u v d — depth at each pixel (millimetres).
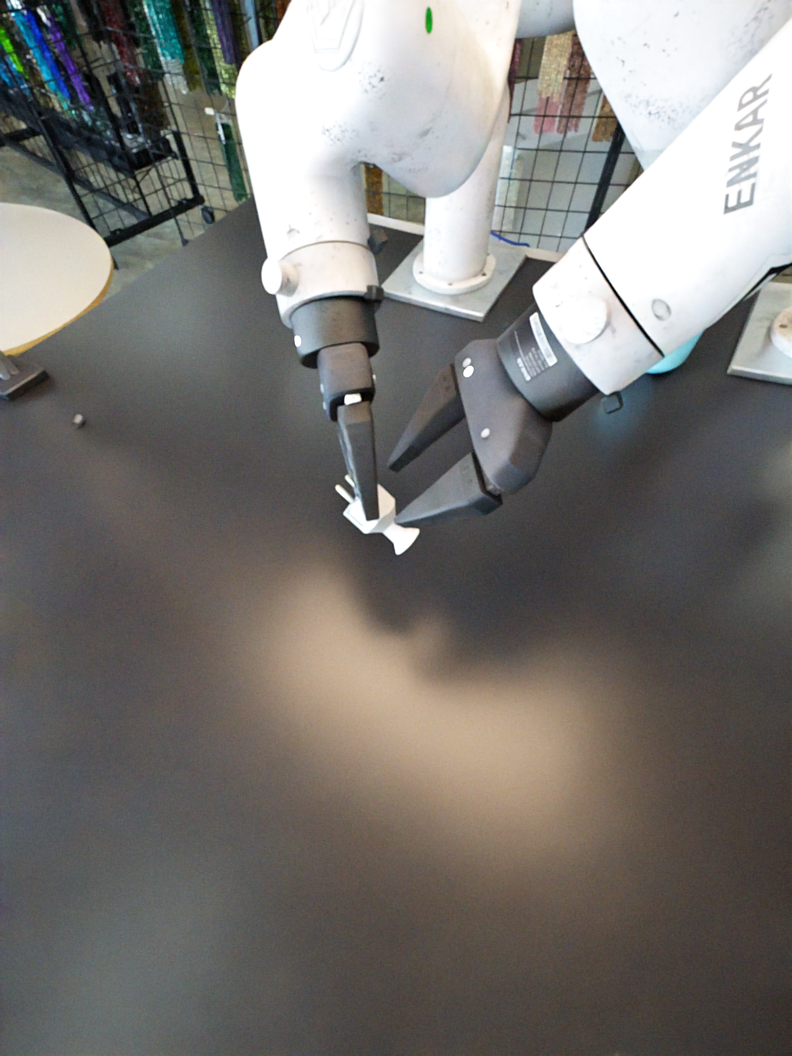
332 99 282
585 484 544
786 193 204
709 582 472
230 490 560
